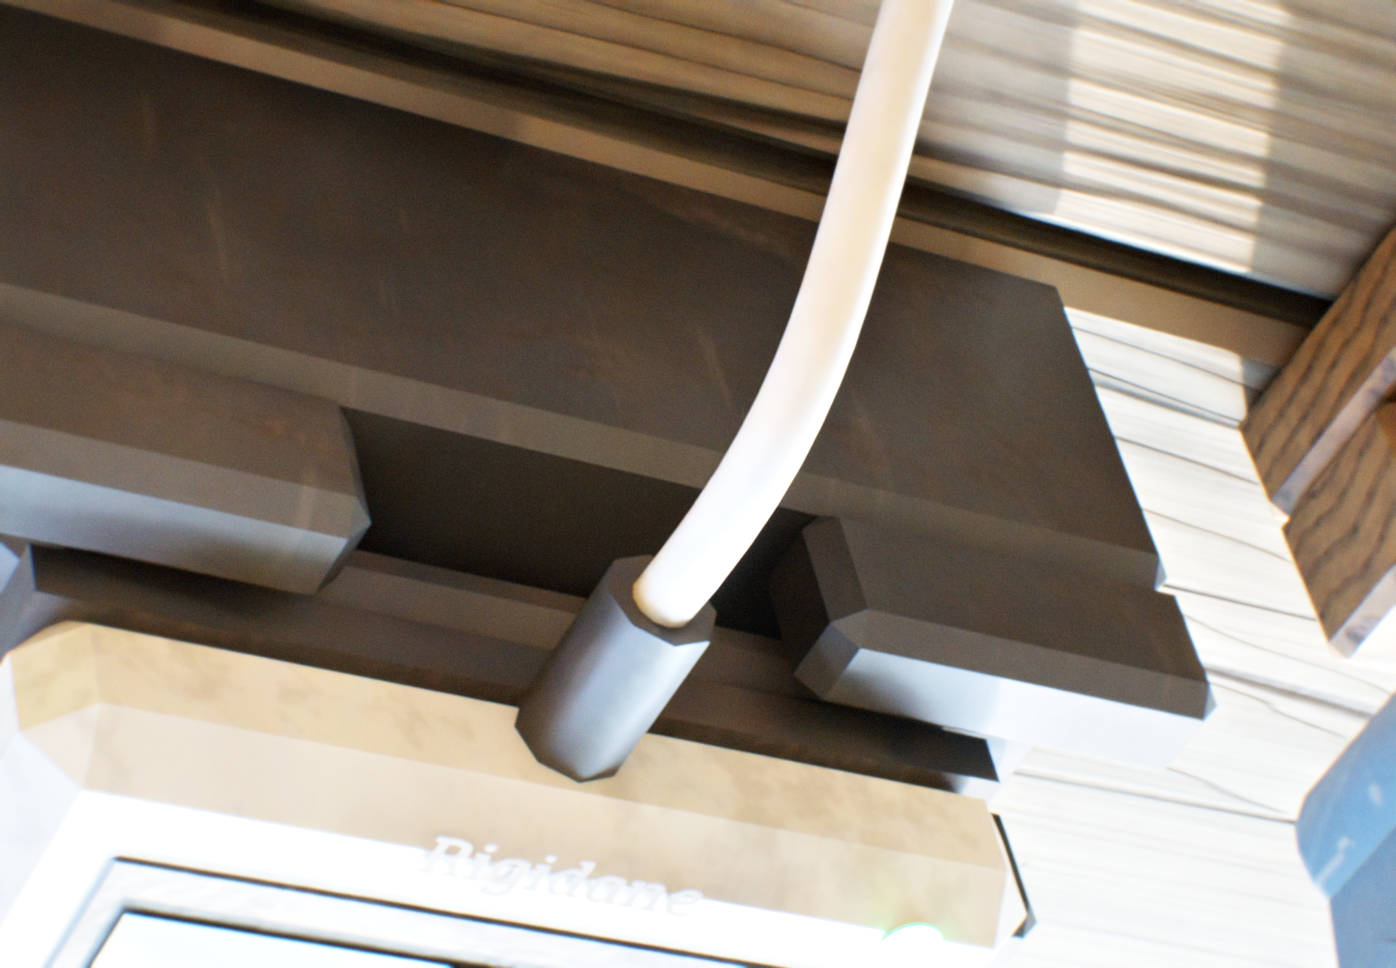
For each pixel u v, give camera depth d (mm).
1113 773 381
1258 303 345
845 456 298
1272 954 407
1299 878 399
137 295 272
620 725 273
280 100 295
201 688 265
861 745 296
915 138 319
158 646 265
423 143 300
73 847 262
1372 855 90
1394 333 331
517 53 304
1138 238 332
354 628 278
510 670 282
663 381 294
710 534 263
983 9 310
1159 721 299
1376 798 89
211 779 263
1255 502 357
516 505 288
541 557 292
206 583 273
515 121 311
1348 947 90
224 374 273
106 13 295
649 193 310
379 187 294
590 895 277
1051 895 392
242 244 281
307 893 270
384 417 279
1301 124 326
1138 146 324
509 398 284
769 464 260
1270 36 319
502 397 283
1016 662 293
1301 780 387
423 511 286
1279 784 387
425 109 307
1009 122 319
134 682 262
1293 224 334
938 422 308
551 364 289
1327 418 336
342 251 286
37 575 266
